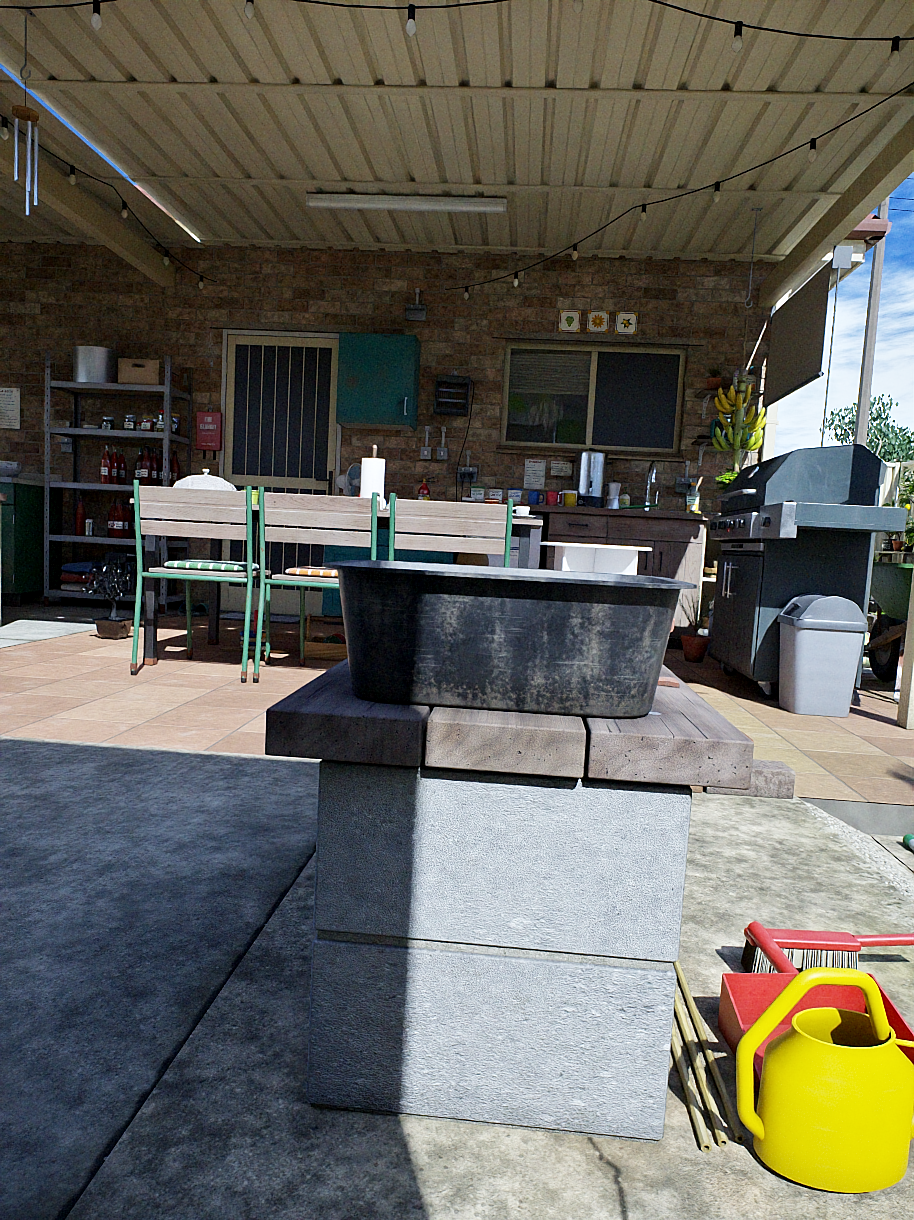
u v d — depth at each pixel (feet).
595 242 18.091
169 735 8.083
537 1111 2.873
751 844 5.919
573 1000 2.826
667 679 3.678
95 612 18.641
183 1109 2.907
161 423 18.992
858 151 13.233
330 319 19.451
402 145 14.003
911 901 5.083
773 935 4.071
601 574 3.604
